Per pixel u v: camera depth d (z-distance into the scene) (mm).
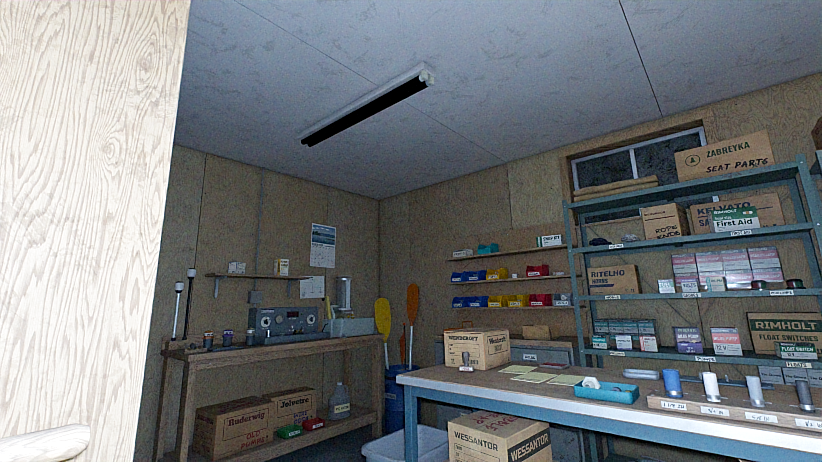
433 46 1812
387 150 3025
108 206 506
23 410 418
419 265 3875
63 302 457
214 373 2774
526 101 2334
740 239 2212
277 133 2681
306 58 1877
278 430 2705
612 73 2065
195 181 2886
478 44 1806
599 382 1094
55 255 458
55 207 465
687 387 1115
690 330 2076
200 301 2779
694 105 2433
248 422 2498
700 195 2372
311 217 3667
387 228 4281
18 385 418
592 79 2117
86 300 473
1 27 453
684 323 2340
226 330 2636
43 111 471
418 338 3741
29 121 459
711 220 2086
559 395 1058
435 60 1917
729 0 1575
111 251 501
